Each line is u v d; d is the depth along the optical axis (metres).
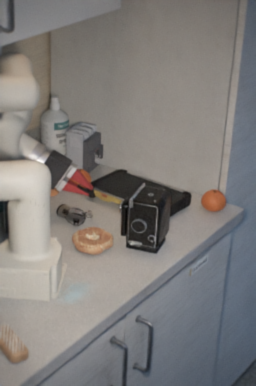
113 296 1.622
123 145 2.133
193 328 2.024
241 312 2.413
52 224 1.874
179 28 1.895
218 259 2.013
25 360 1.435
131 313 1.704
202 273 1.956
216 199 1.934
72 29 2.069
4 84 1.578
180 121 2.001
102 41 2.032
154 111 2.032
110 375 1.717
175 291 1.857
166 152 2.064
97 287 1.649
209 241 1.862
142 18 1.940
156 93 2.006
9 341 1.437
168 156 2.066
